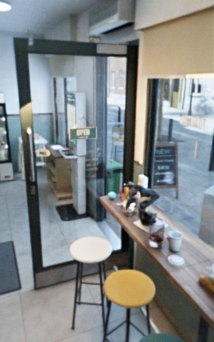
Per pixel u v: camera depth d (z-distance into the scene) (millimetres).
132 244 2474
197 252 1577
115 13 2175
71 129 2264
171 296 2206
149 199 1840
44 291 2566
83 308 2383
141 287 1715
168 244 1649
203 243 1664
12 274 2772
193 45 1626
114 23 2271
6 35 5095
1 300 2463
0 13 3669
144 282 1755
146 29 2073
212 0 1393
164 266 1456
